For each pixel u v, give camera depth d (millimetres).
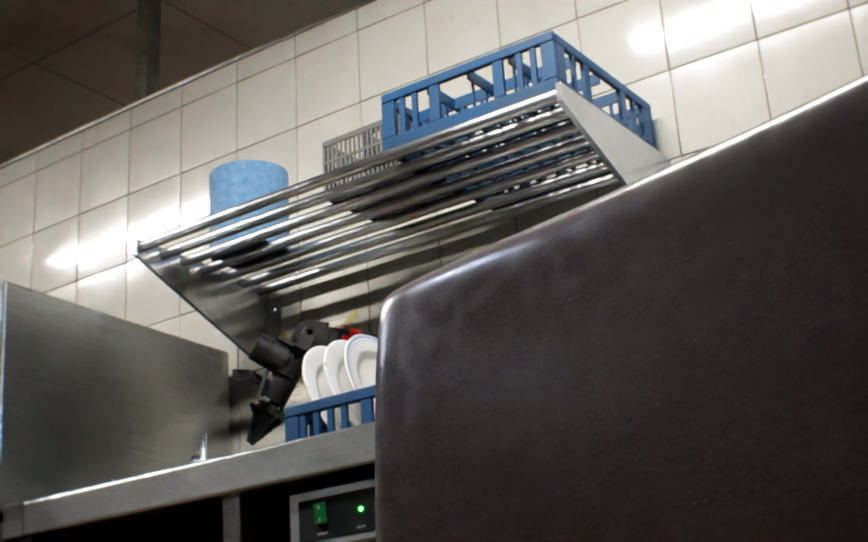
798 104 2790
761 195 929
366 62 3506
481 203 3044
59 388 2970
